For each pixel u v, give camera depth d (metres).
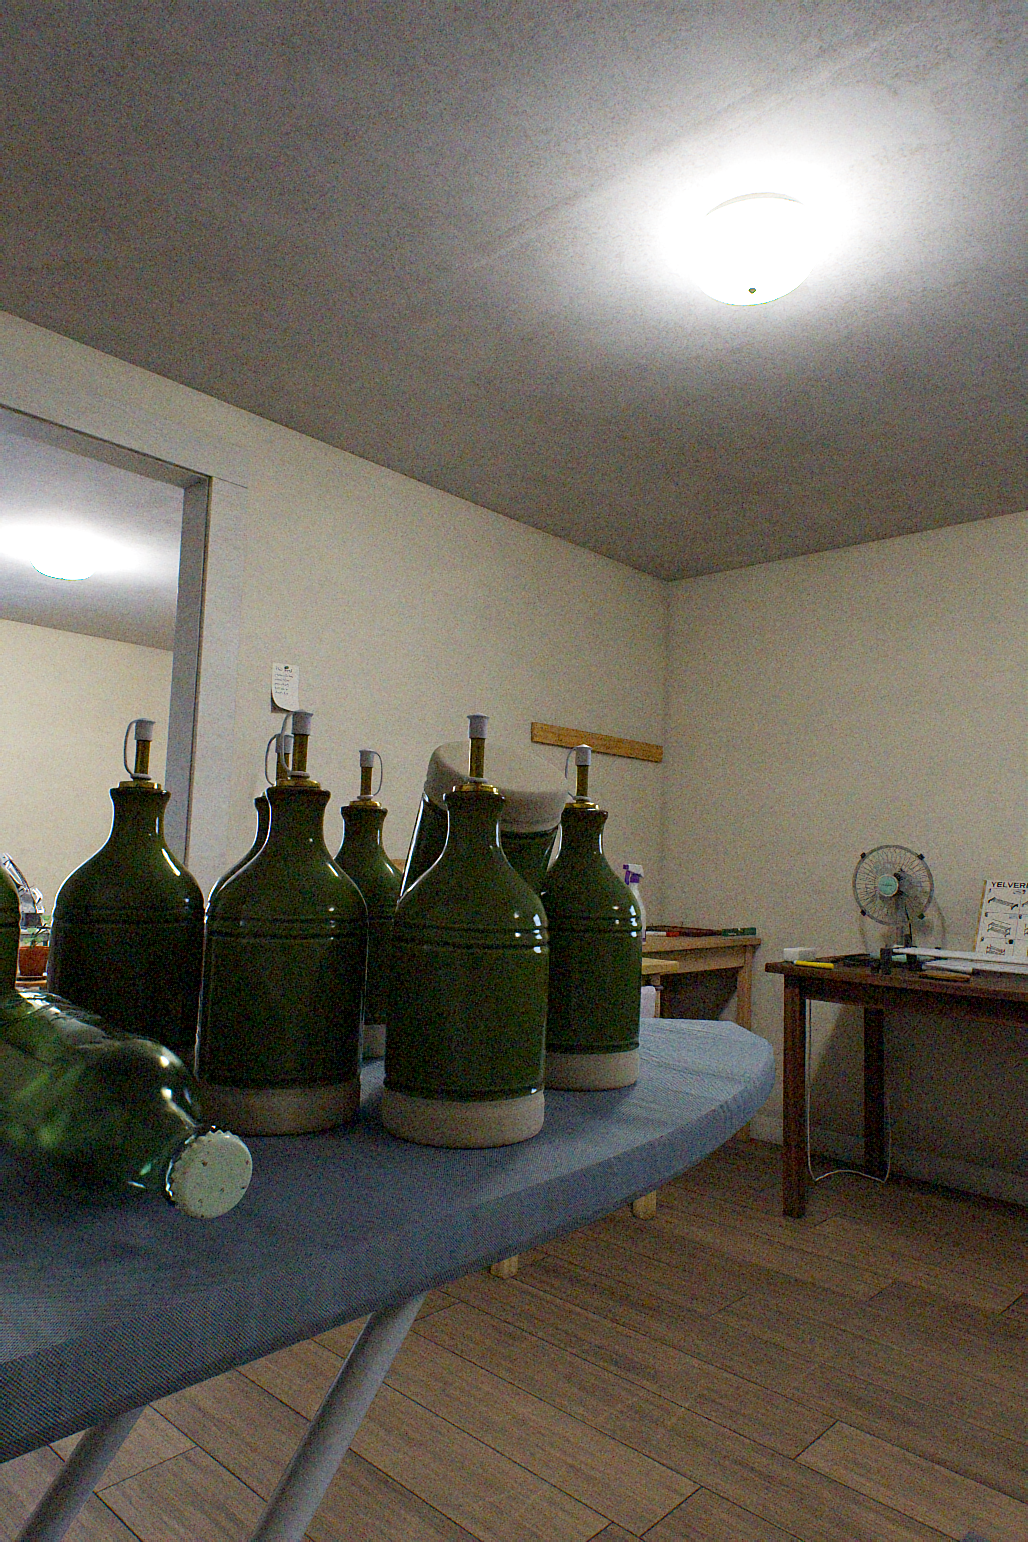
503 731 3.509
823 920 3.693
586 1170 0.461
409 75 1.577
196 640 2.650
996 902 3.206
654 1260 2.599
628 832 4.033
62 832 5.690
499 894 0.501
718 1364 2.075
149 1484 1.631
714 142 1.698
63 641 5.734
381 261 2.064
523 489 3.293
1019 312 2.177
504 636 3.530
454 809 0.525
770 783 3.892
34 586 4.774
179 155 1.778
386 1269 0.368
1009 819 3.289
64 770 5.711
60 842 5.680
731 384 2.533
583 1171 0.459
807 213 1.809
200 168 1.808
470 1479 1.667
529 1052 0.499
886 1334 2.241
